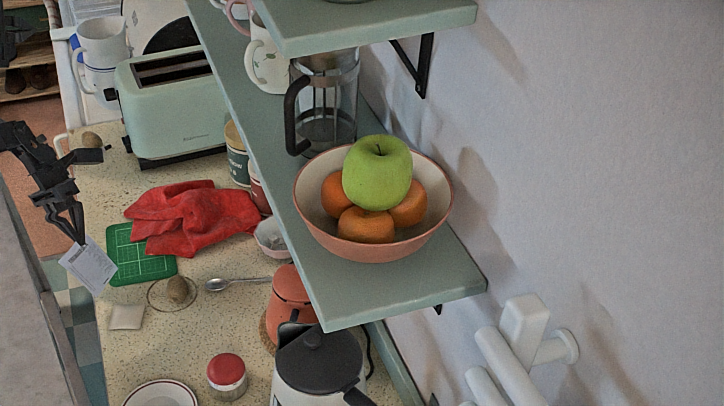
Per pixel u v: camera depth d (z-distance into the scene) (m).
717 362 0.498
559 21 0.577
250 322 1.309
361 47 1.029
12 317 1.393
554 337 0.675
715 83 0.445
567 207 0.624
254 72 1.021
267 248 1.368
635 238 0.548
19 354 1.332
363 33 0.669
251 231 1.466
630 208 0.546
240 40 1.179
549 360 0.664
